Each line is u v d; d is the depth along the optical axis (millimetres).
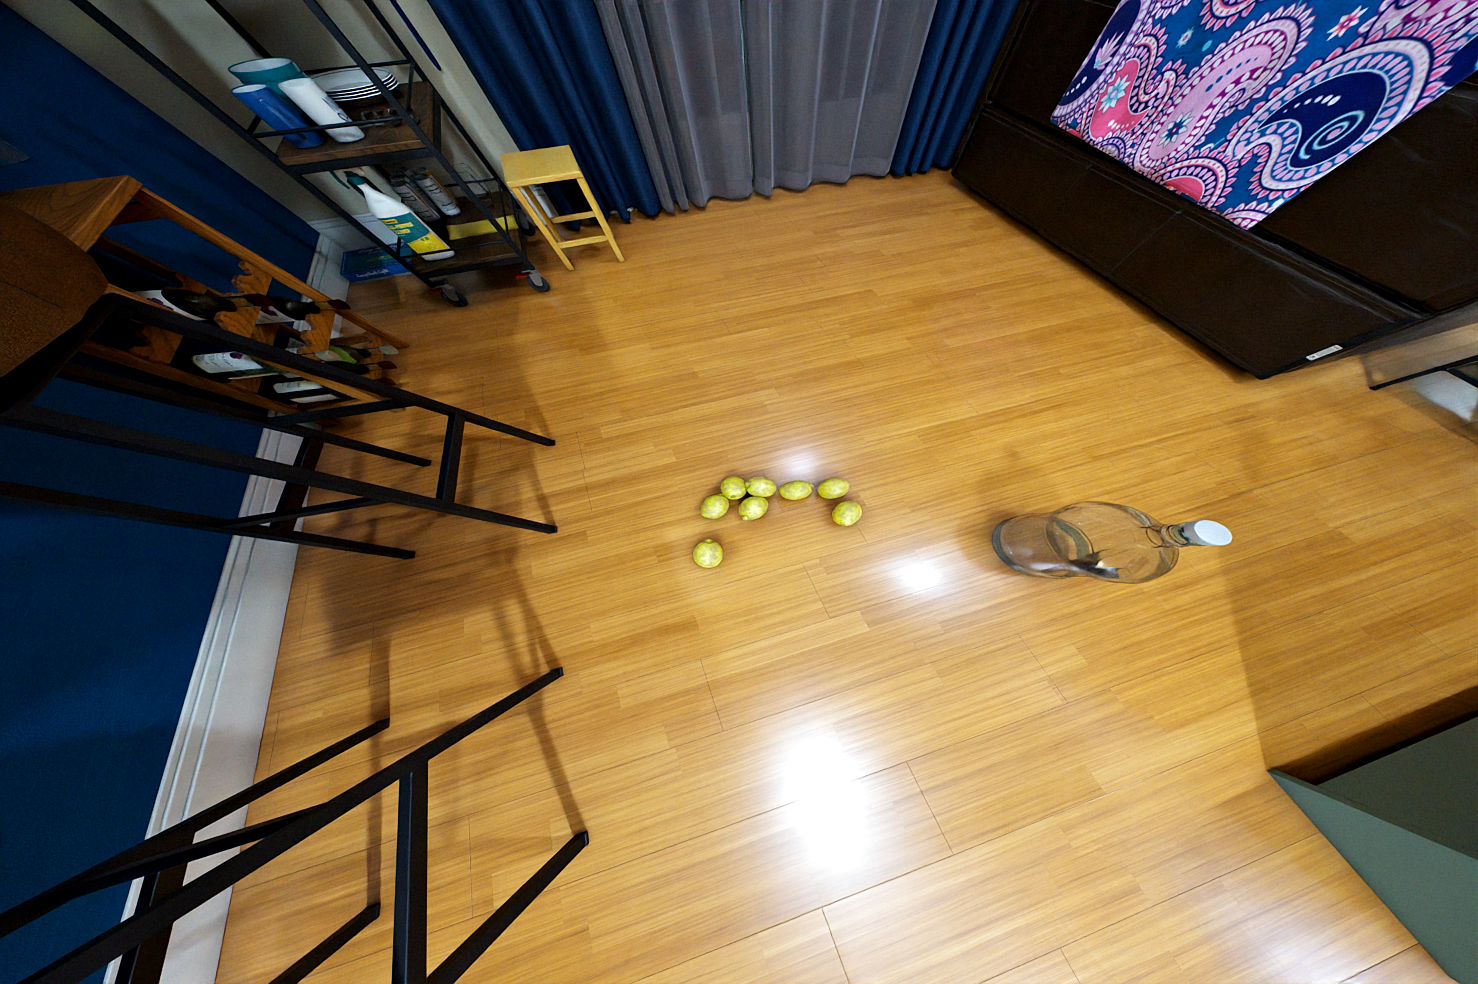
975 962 499
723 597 740
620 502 849
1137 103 917
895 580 749
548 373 1056
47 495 378
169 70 624
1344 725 617
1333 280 778
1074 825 564
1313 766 592
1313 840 550
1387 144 662
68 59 820
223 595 677
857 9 1054
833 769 603
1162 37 835
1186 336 1073
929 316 1140
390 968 507
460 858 560
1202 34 783
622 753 619
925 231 1372
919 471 872
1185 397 963
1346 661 662
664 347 1098
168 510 458
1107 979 489
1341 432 900
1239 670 659
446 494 593
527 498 860
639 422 962
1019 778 592
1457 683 642
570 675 678
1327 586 726
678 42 1040
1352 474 844
